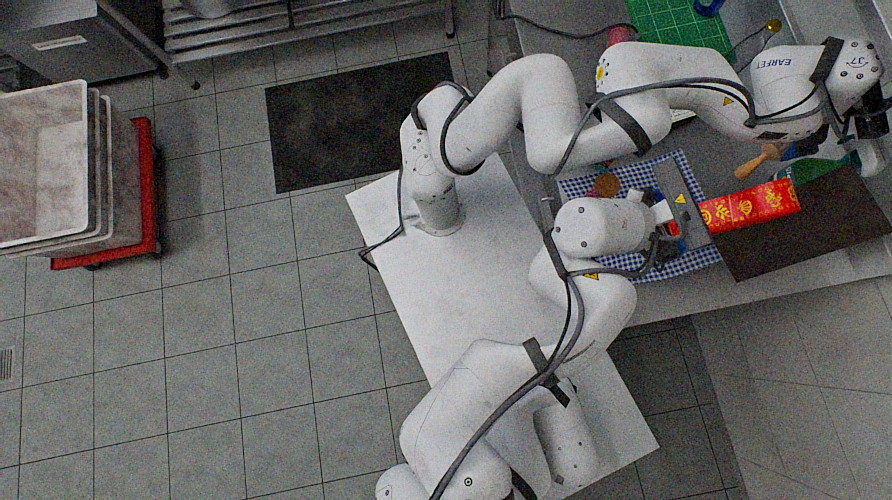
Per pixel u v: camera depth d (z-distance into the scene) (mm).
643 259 1047
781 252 946
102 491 1831
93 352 1963
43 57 1959
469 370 541
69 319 1999
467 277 1122
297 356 1918
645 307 1022
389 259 1141
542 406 746
